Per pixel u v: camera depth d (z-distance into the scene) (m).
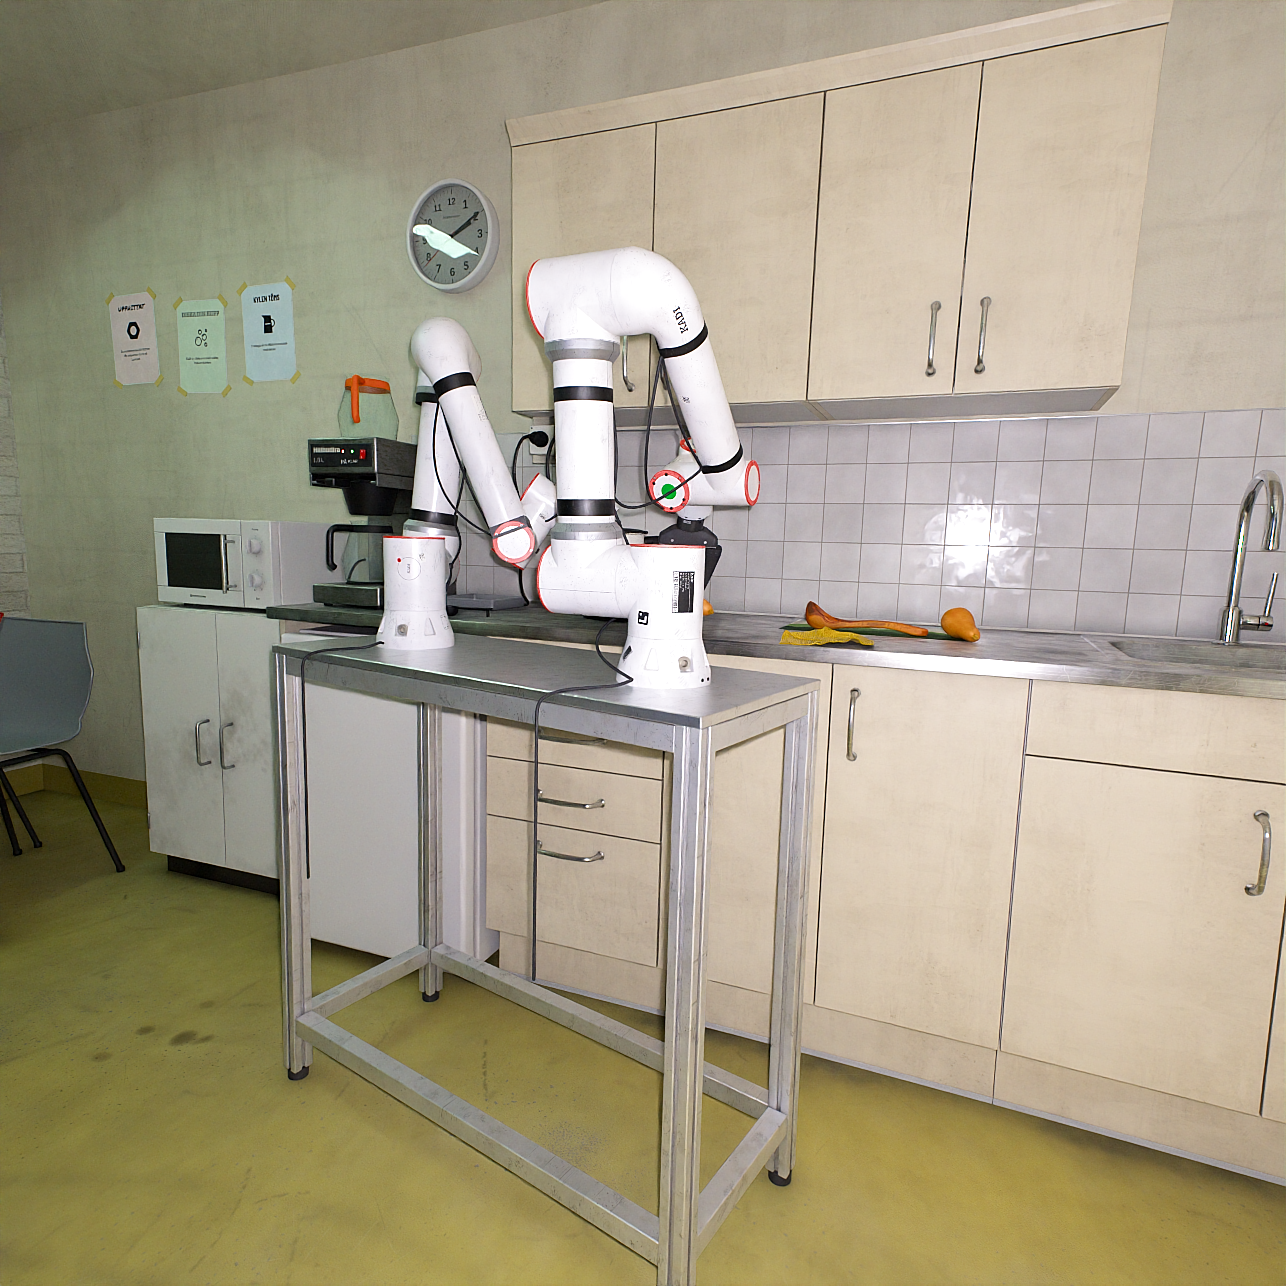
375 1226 1.326
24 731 2.551
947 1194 1.422
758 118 1.762
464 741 1.897
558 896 1.903
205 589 2.445
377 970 1.816
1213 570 1.818
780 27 2.025
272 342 2.723
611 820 1.826
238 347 2.780
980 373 1.656
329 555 2.085
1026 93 1.577
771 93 1.743
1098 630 1.913
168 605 2.546
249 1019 1.864
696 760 1.025
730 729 1.086
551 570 1.274
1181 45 1.743
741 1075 1.707
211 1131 1.525
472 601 2.138
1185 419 1.804
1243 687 1.323
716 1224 1.202
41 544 3.267
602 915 1.864
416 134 2.432
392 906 2.028
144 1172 1.431
